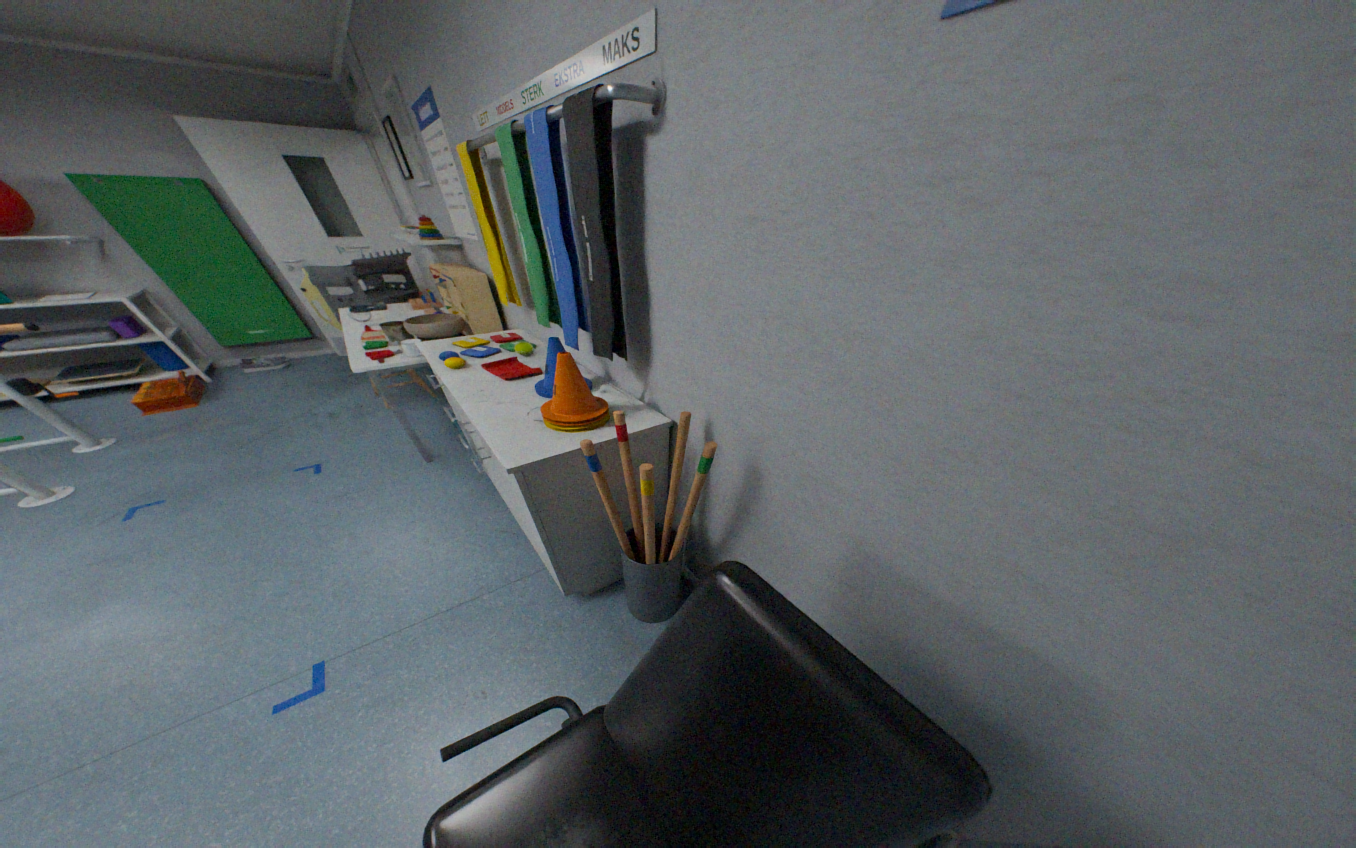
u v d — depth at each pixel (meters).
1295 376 0.279
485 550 1.602
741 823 0.479
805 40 0.424
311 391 2.951
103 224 2.598
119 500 1.845
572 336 1.113
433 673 1.177
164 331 2.923
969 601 0.570
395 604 1.380
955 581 0.574
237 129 2.535
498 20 0.864
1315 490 0.293
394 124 1.934
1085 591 0.445
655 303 0.867
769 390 0.704
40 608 1.350
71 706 1.089
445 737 1.036
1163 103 0.272
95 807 0.908
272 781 0.952
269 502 1.845
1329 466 0.284
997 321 0.399
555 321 1.269
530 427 0.976
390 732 1.044
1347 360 0.261
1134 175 0.295
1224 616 0.363
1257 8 0.234
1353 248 0.243
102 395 2.846
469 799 0.643
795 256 0.547
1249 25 0.238
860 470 0.622
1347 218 0.240
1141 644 0.424
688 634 0.557
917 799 0.350
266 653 1.224
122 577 1.466
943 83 0.354
